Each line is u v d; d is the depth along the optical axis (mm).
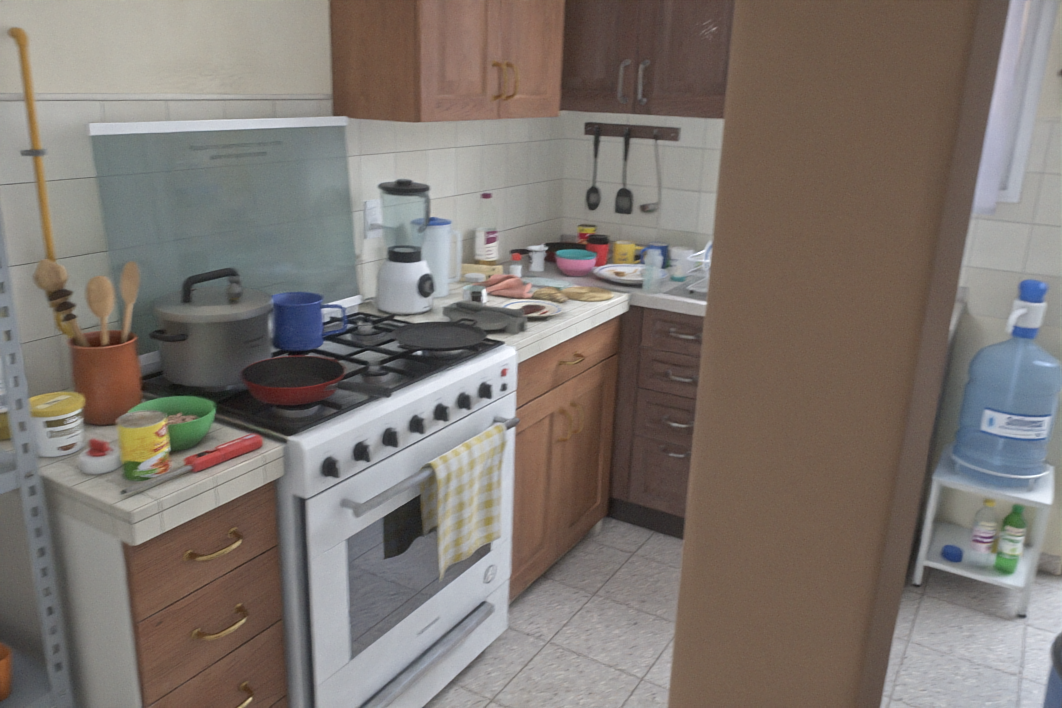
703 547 557
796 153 469
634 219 3511
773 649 549
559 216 3652
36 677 1575
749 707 568
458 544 2047
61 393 1608
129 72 1886
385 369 2003
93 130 1758
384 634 1985
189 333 1788
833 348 484
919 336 463
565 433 2742
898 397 473
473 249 3146
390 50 2271
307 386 1843
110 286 1616
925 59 427
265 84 2207
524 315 2421
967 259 2929
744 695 568
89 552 1475
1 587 1675
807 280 482
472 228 3117
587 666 2466
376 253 2693
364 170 2578
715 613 564
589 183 3574
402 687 2032
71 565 1517
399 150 2698
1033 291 2642
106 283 1608
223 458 1561
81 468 1504
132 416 1494
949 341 2816
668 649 2552
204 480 1494
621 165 3484
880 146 447
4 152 1693
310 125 2257
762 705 563
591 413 2888
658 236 3476
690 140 3315
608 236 3234
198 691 1603
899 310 461
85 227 1864
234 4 2084
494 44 2494
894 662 2530
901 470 501
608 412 3006
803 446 507
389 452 1874
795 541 523
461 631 2232
